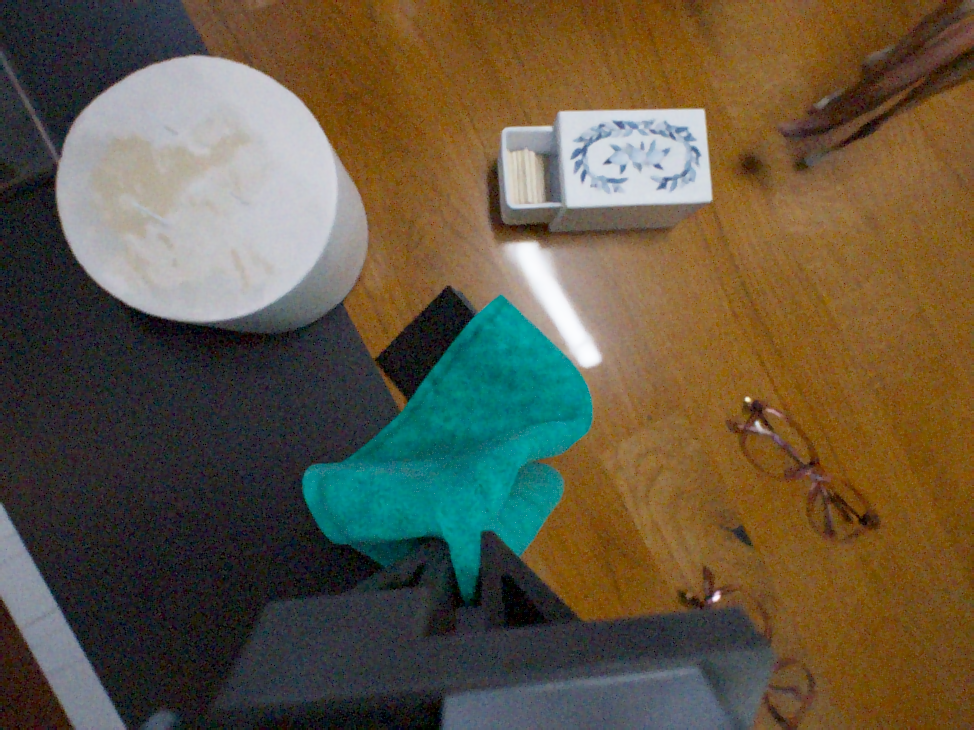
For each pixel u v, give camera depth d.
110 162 0.193
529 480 0.219
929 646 0.298
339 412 0.266
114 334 0.255
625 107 0.289
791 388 0.294
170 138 0.195
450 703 0.053
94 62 0.259
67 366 0.252
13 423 0.248
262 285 0.197
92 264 0.190
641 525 0.281
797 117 0.301
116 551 0.251
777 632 0.287
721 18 0.298
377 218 0.271
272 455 0.261
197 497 0.257
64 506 0.249
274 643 0.060
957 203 0.311
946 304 0.307
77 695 0.250
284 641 0.061
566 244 0.282
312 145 0.200
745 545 0.287
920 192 0.308
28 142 0.244
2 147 0.242
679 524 0.283
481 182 0.278
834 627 0.291
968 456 0.305
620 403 0.282
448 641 0.059
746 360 0.291
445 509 0.107
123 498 0.253
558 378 0.224
